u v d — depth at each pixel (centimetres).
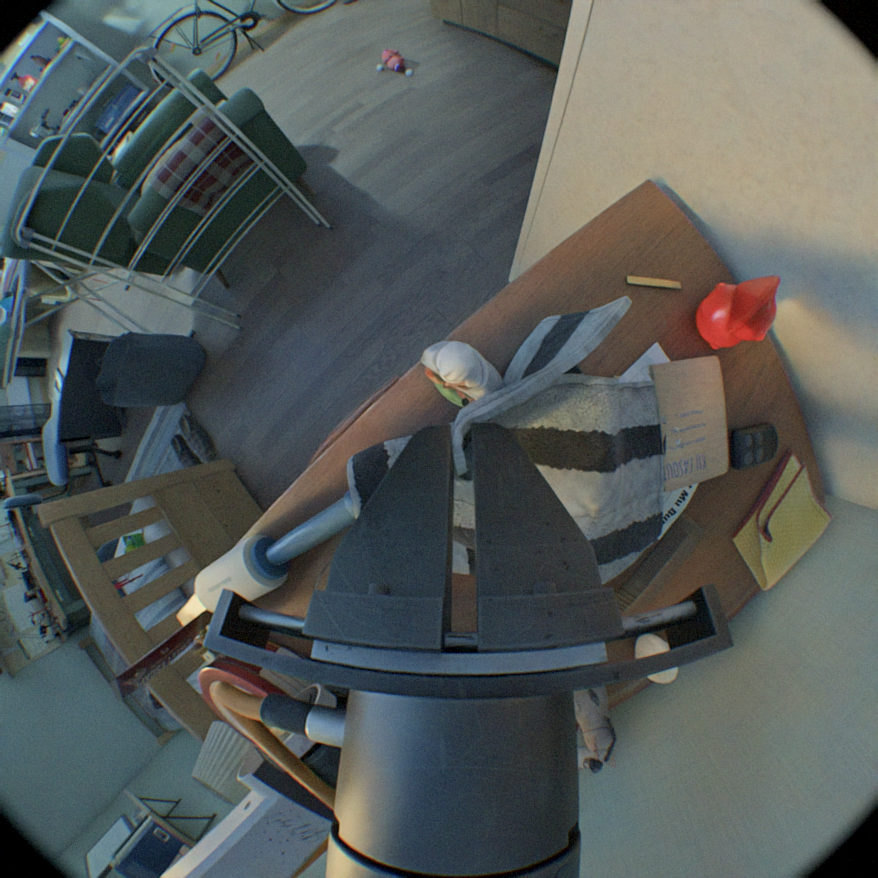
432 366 14.4
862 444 12.1
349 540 8.8
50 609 77.0
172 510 80.6
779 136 6.1
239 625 7.3
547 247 48.6
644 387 20.3
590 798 15.5
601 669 5.2
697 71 7.0
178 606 65.9
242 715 6.0
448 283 104.8
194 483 96.8
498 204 99.0
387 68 94.7
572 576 7.2
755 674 14.6
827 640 9.7
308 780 6.4
